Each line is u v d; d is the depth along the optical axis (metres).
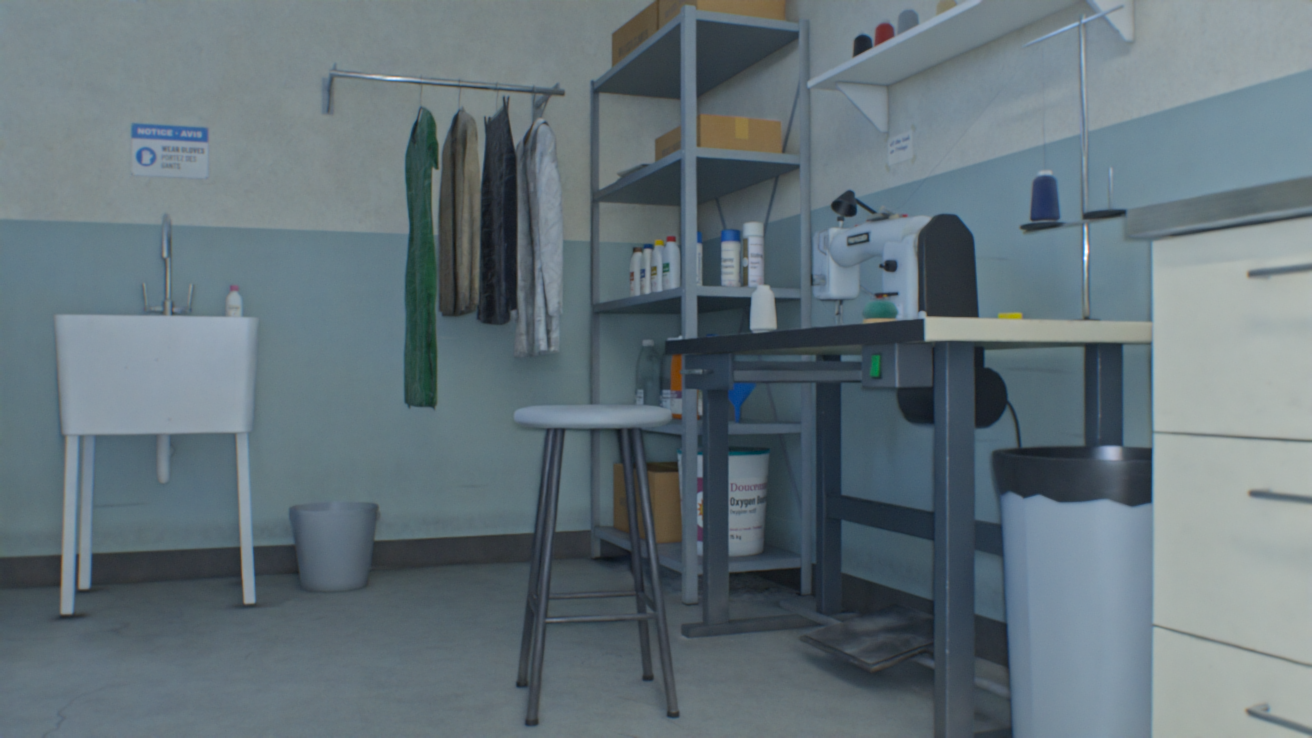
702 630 2.960
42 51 3.653
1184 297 1.413
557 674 2.591
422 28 4.098
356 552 3.609
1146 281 2.232
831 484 3.104
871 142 3.201
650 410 2.283
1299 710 1.251
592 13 4.328
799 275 3.608
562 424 2.229
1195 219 1.363
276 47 3.917
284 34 3.927
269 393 3.903
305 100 3.951
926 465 2.949
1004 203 2.649
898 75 2.998
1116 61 2.305
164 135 3.785
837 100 3.380
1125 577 1.591
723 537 2.988
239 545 3.864
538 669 2.216
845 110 3.336
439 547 4.104
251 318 3.319
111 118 3.728
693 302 3.390
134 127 3.751
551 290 3.701
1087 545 1.610
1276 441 1.285
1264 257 1.300
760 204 3.872
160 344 3.231
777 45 3.677
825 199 3.450
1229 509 1.347
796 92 3.615
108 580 3.711
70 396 3.154
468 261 3.616
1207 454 1.379
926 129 2.947
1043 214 2.306
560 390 4.273
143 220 3.762
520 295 3.994
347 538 3.581
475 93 4.166
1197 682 1.390
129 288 3.746
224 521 3.847
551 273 3.701
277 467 3.911
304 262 3.948
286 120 3.928
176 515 3.793
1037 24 2.534
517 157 3.990
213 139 3.843
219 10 3.851
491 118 3.957
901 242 2.374
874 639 2.532
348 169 4.003
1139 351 2.251
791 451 3.659
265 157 3.903
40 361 3.648
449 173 3.918
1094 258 2.370
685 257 3.386
